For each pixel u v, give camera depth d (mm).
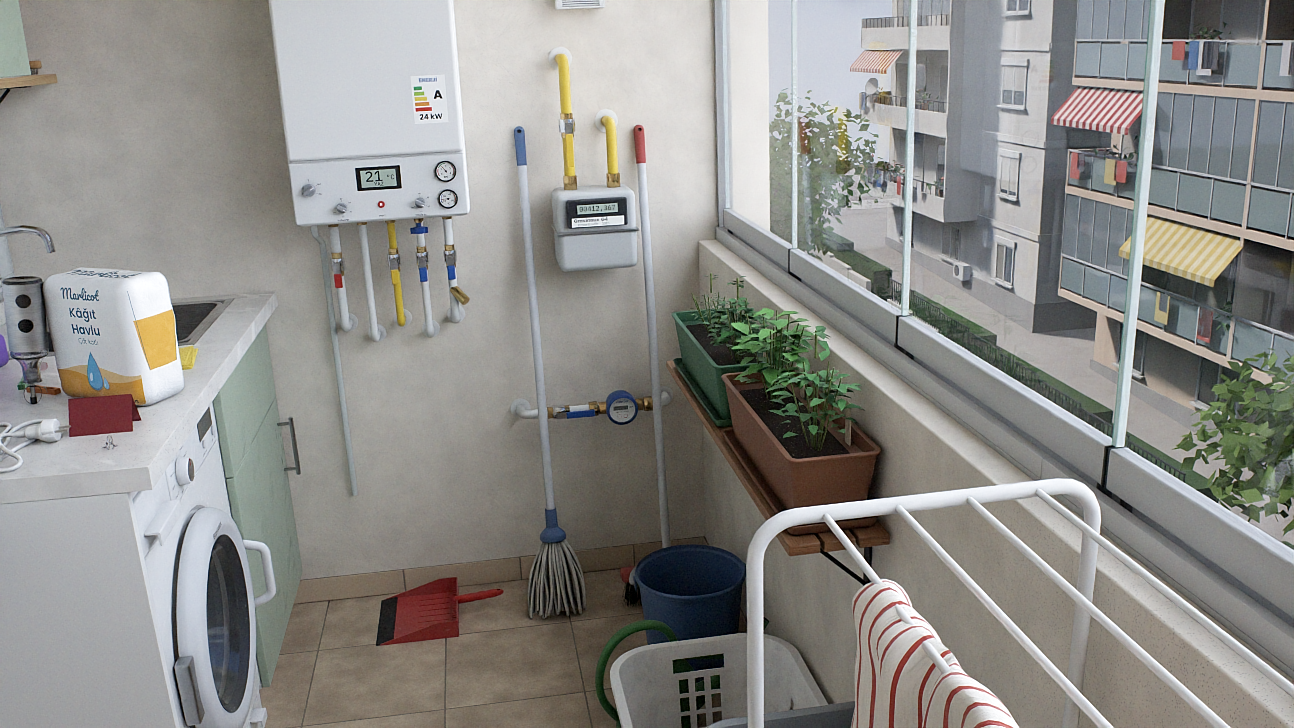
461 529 3006
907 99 1615
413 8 2316
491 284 2823
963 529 1388
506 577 3062
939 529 1465
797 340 1870
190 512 1994
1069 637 1143
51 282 1837
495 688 2556
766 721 1588
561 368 2921
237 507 2277
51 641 1631
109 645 1649
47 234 2328
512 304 2847
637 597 2883
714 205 2863
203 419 2096
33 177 2555
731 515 2765
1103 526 1147
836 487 1628
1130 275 1096
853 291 1909
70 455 1636
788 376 1685
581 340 2908
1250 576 941
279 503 2713
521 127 2705
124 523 1598
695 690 2359
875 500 978
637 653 2196
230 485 2261
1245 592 984
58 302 1835
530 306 2759
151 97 2550
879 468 1675
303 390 2818
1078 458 1215
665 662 2217
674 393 2997
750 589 977
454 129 2405
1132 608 1021
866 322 1857
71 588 1613
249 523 2361
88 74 2511
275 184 2658
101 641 1645
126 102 2544
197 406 1883
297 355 2789
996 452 1381
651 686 2216
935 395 1557
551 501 2823
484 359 2877
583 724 2408
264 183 2653
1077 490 1005
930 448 1473
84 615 1629
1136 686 1023
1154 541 1056
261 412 2593
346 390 2838
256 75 2577
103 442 1688
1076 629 1058
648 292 2803
